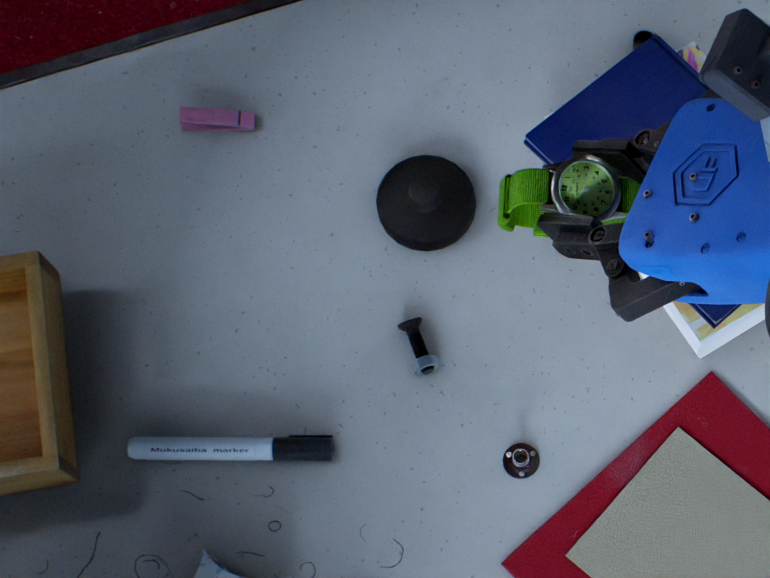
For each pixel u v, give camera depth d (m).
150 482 1.462
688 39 1.591
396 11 1.584
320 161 1.543
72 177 1.528
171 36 1.568
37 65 1.554
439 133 1.556
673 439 1.488
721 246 1.043
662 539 1.465
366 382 1.493
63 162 1.531
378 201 1.519
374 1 1.586
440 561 1.456
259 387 1.487
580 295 1.523
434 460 1.478
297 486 1.467
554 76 1.575
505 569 1.457
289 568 1.449
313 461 1.473
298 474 1.469
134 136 1.541
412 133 1.554
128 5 2.419
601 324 1.517
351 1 1.585
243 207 1.528
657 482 1.478
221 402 1.482
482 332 1.510
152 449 1.454
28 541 1.444
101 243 1.514
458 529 1.464
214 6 2.425
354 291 1.514
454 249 1.528
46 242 1.511
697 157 1.081
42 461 1.390
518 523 1.468
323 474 1.471
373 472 1.473
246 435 1.476
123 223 1.519
